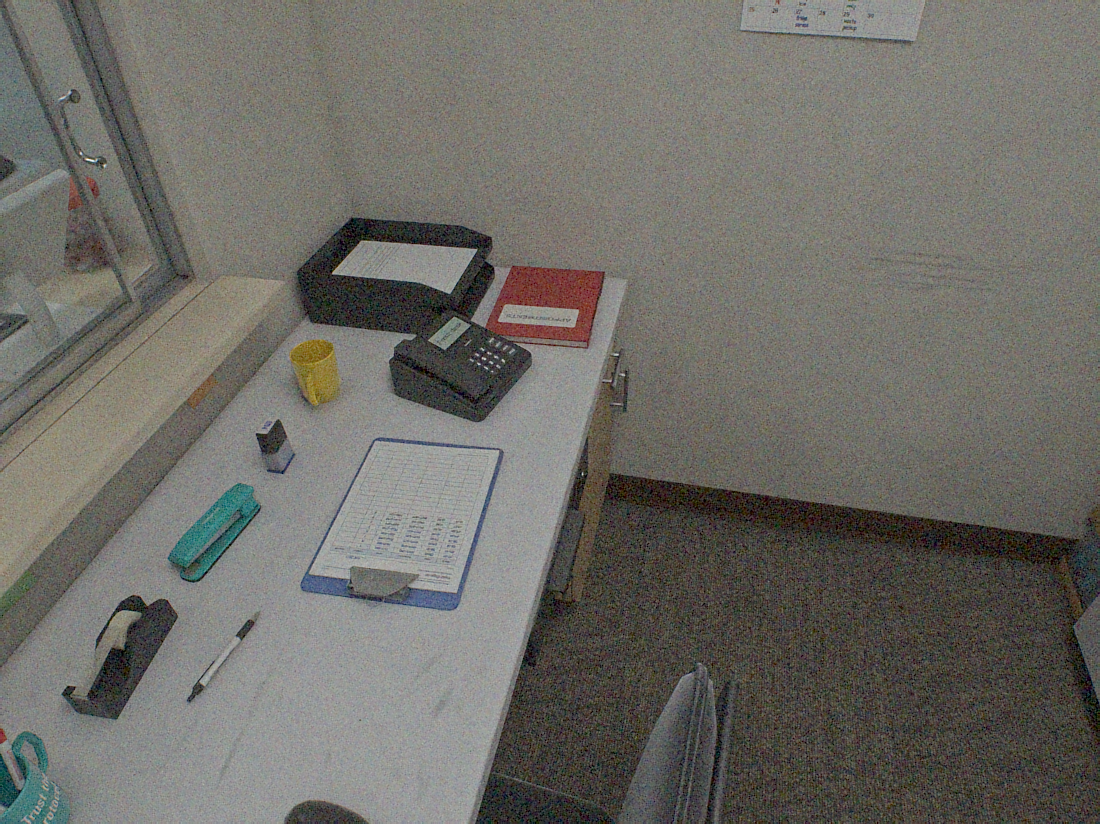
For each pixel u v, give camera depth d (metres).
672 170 1.442
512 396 1.296
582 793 1.457
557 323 1.445
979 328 1.504
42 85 0.896
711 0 1.230
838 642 1.711
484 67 1.394
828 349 1.623
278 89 1.331
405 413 1.266
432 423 1.243
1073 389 1.542
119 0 0.946
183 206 1.143
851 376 1.654
